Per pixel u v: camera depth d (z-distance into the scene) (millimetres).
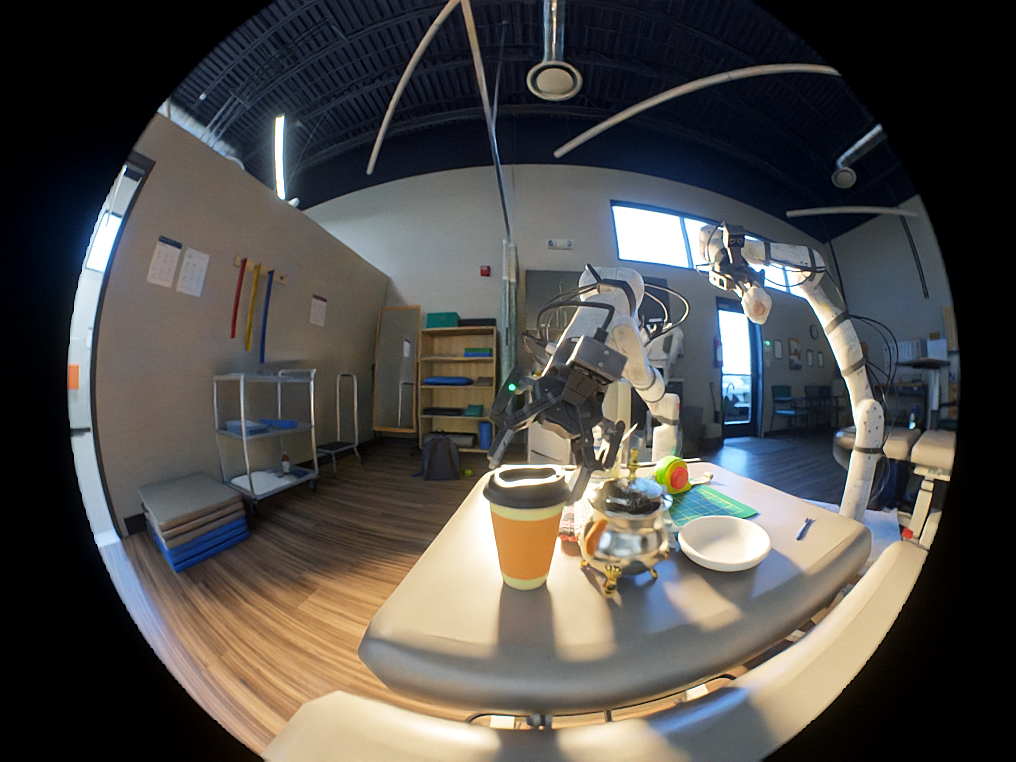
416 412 3561
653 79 2123
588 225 3432
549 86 1742
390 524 1407
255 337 1471
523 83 2668
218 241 929
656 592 195
